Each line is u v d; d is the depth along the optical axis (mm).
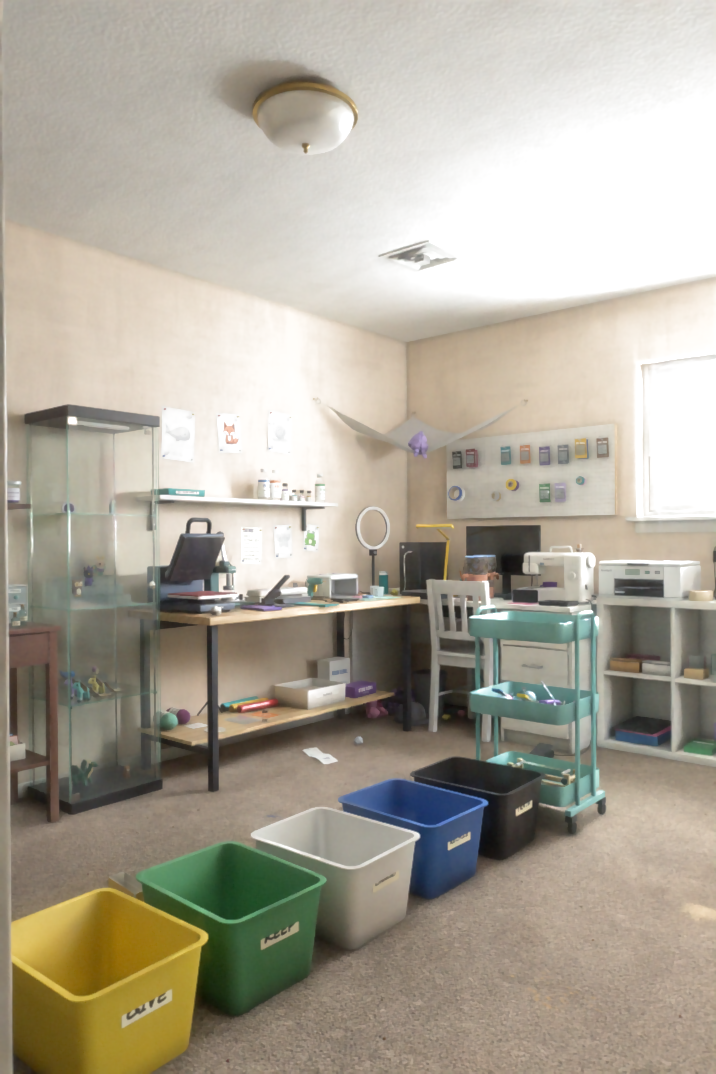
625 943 2110
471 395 5069
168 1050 1633
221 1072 1608
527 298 4442
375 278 4086
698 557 4163
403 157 2796
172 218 3311
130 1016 1547
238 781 3554
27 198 3110
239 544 4271
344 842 2434
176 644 3958
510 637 3004
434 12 2028
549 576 4724
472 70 2280
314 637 4714
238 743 4221
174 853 2738
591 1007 1823
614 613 4192
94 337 3615
